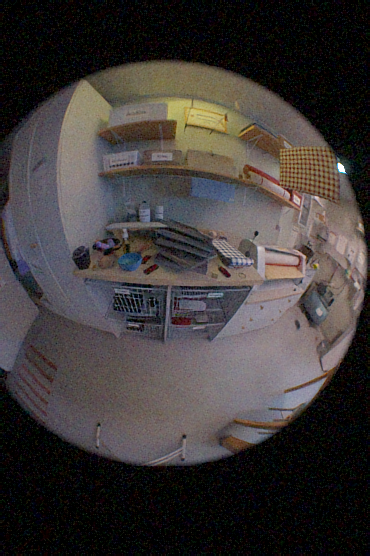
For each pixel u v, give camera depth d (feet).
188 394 1.749
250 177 1.725
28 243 1.421
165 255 1.714
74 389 1.268
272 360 1.927
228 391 1.588
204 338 3.329
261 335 2.974
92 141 1.119
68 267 1.716
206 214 2.900
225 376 2.058
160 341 3.284
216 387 1.807
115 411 1.096
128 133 1.368
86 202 1.691
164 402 1.556
